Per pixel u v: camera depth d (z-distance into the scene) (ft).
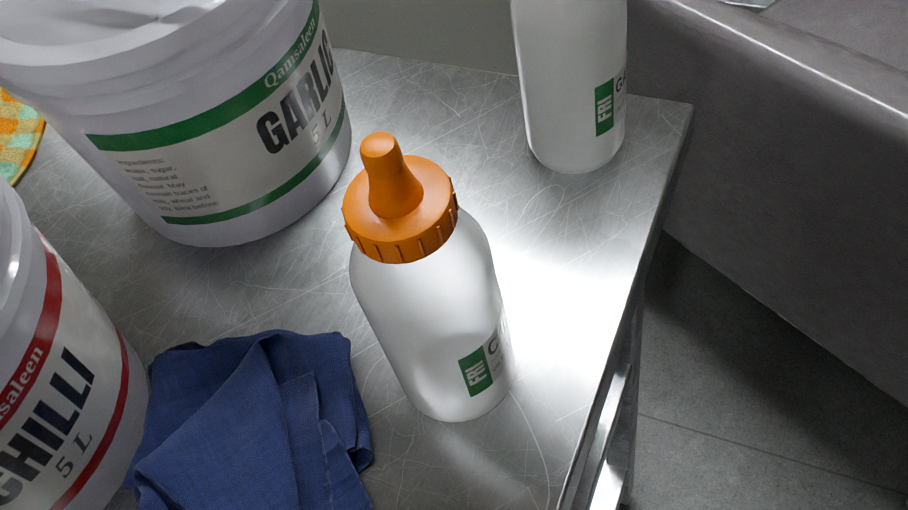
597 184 1.828
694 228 3.819
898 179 2.620
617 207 1.781
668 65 3.212
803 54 2.739
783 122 2.885
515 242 1.770
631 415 3.217
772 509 4.163
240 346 1.653
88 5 1.475
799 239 3.222
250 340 1.659
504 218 1.814
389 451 1.532
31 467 1.328
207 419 1.566
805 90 2.720
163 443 1.539
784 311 3.660
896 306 3.002
